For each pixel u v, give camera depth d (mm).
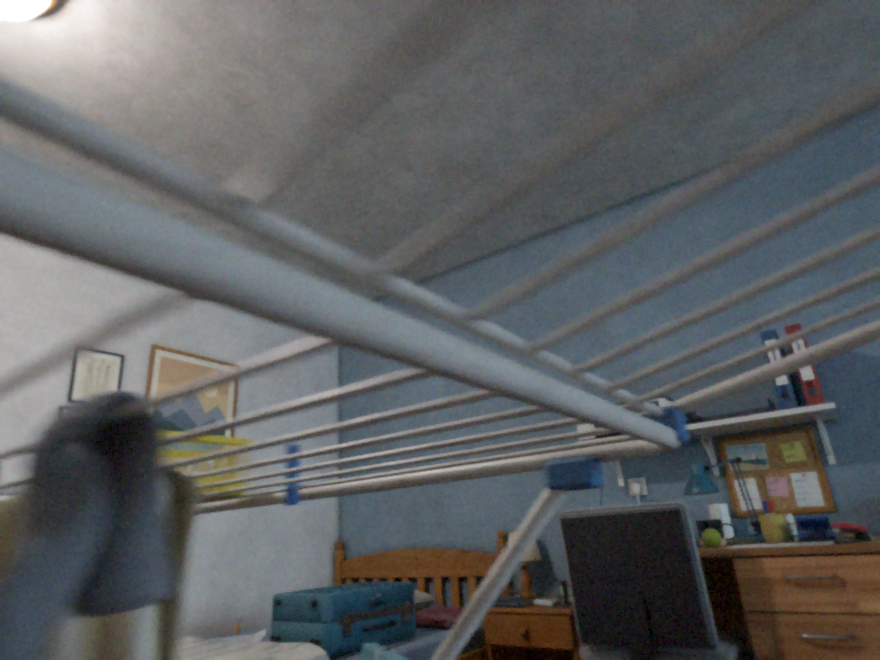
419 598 2947
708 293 2636
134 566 259
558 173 2727
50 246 103
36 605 229
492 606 2530
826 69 2192
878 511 2076
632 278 2881
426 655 2256
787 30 2005
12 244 2545
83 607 262
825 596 1655
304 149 126
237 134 2338
